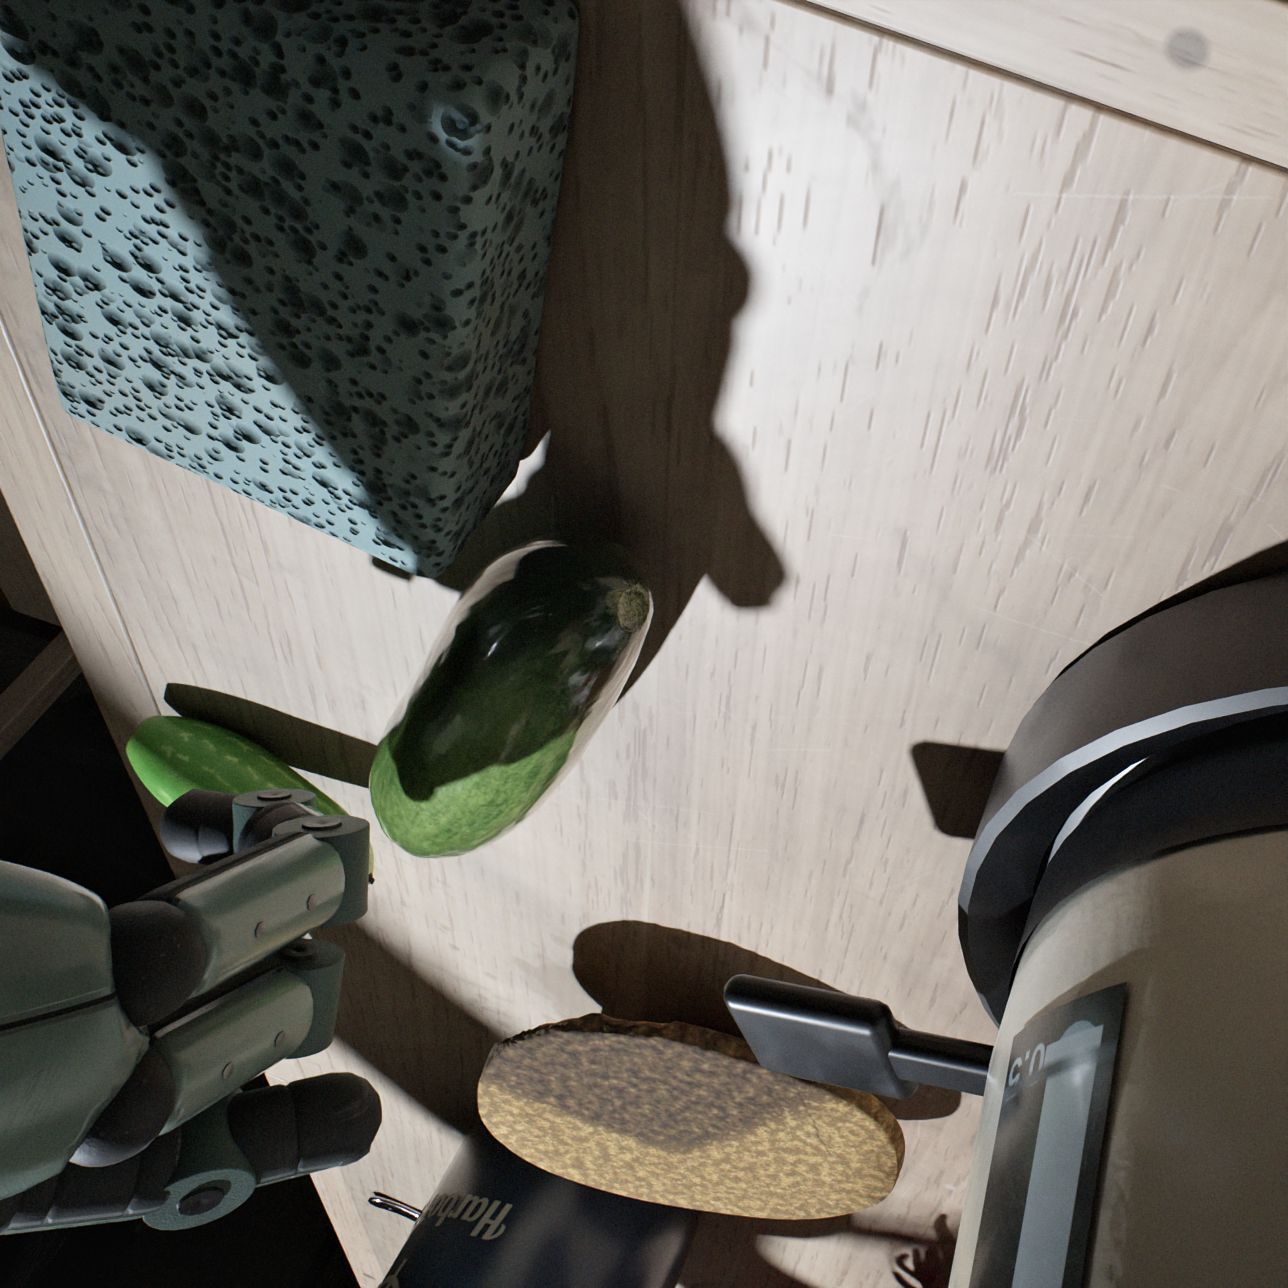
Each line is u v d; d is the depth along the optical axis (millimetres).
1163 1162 161
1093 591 212
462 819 249
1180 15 149
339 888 220
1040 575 213
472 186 159
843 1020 238
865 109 168
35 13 157
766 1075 322
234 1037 201
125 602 296
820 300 189
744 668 251
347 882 224
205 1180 206
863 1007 238
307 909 212
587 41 172
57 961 173
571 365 211
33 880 177
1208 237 166
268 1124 213
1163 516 198
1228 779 192
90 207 176
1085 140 162
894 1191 401
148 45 156
